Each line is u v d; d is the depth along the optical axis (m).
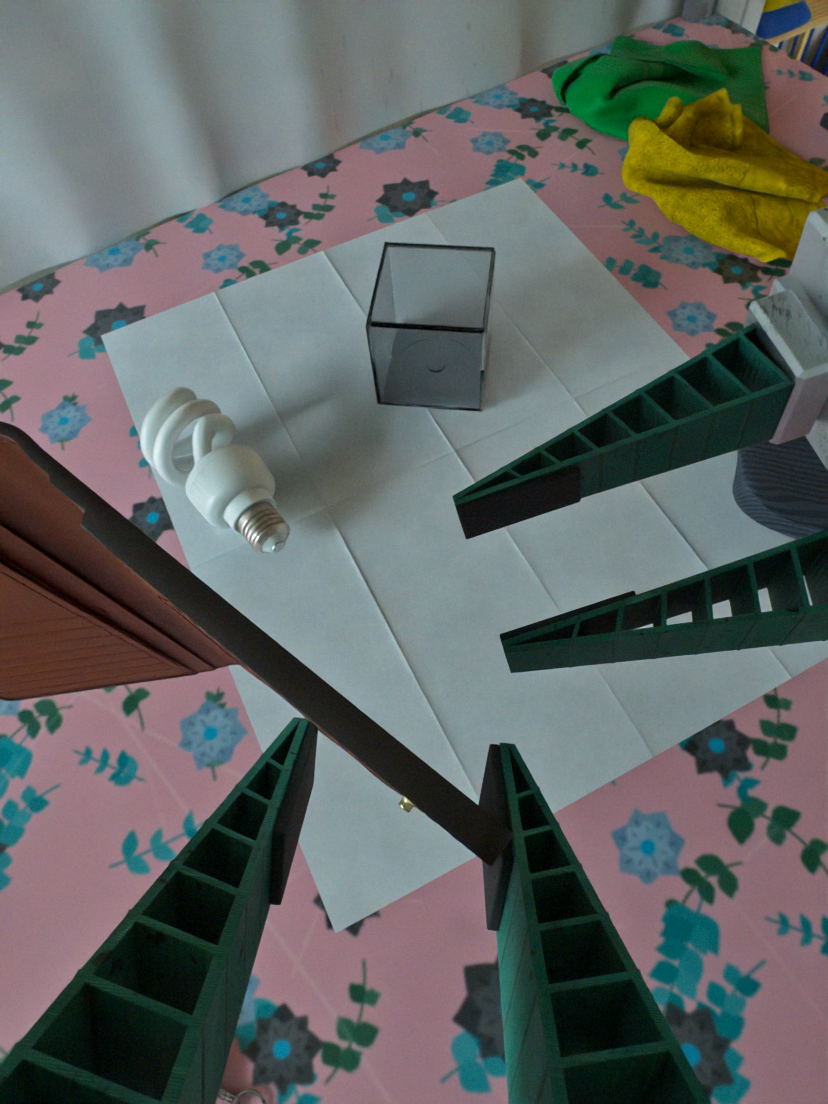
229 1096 0.324
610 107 0.629
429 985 0.345
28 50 0.474
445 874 0.369
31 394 0.536
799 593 0.149
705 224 0.566
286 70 0.576
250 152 0.619
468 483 0.479
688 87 0.667
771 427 0.184
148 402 0.525
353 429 0.505
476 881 0.366
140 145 0.565
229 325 0.558
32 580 0.163
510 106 0.678
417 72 0.646
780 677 0.408
